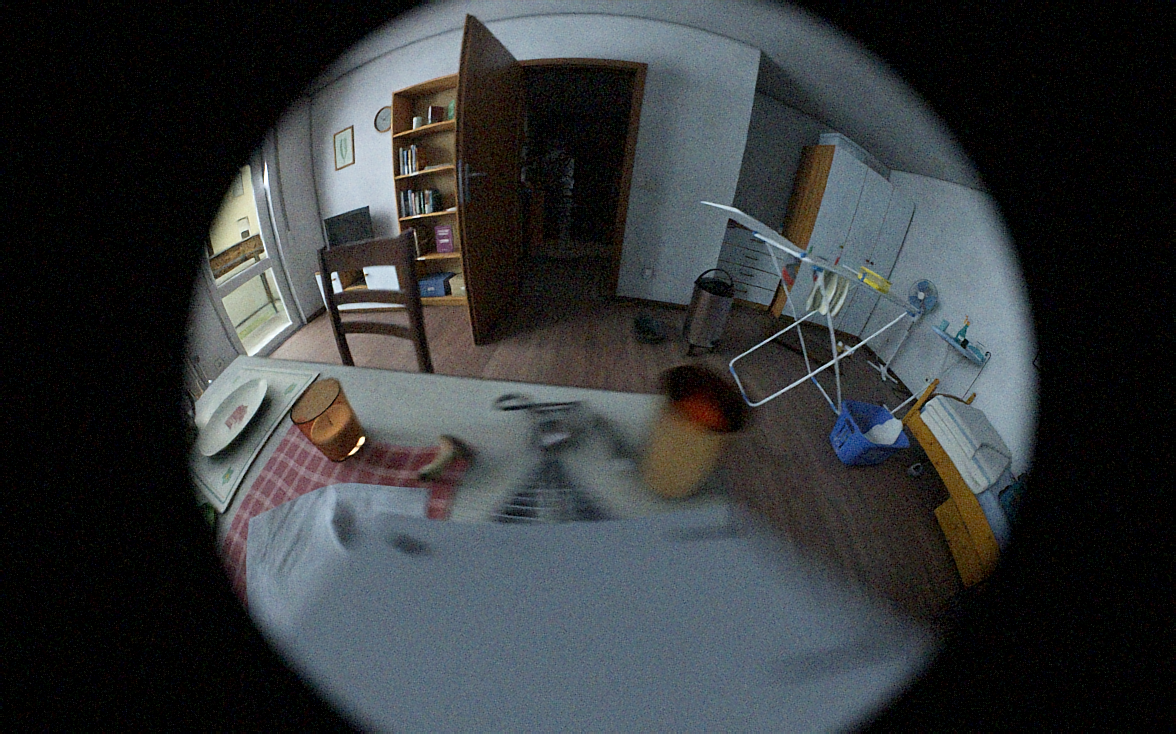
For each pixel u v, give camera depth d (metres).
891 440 1.130
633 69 1.087
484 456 0.260
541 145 3.949
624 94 2.386
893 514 0.922
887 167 1.615
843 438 1.206
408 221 1.638
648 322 2.080
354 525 0.167
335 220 1.441
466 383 0.338
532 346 1.714
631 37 0.888
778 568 0.051
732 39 0.799
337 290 1.723
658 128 1.403
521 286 2.399
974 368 1.092
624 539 0.068
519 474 0.251
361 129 1.072
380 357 1.469
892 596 0.588
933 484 1.050
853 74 0.581
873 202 1.622
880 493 1.036
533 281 2.608
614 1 0.591
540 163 4.211
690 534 0.070
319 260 0.450
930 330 1.625
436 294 2.018
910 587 0.588
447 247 1.822
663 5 0.589
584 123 3.999
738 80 1.049
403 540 0.051
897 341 2.110
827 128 1.568
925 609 0.467
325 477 0.193
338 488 0.189
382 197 1.570
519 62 0.952
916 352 1.836
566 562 0.058
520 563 0.055
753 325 2.422
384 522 0.058
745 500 1.030
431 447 0.254
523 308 2.118
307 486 0.176
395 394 0.304
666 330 2.072
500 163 1.328
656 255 2.092
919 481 1.082
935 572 0.591
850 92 0.798
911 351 1.907
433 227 1.832
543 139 3.844
